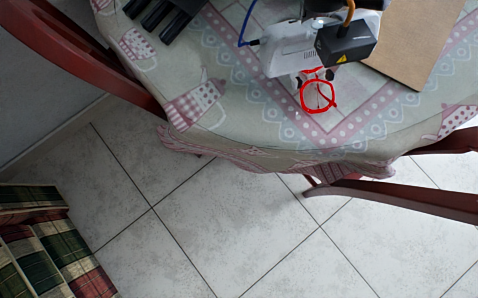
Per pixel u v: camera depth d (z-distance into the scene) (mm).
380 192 524
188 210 1193
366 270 1144
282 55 407
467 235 1170
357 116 486
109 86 373
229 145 494
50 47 291
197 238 1170
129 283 1136
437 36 506
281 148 482
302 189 1209
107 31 514
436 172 1223
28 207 909
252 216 1187
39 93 941
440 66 504
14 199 878
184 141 527
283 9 527
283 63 418
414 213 1188
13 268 752
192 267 1148
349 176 761
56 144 1237
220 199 1201
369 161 512
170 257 1156
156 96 491
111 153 1242
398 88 496
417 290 1129
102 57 539
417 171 1224
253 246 1163
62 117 1126
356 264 1149
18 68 809
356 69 503
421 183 1213
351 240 1167
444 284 1133
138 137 1256
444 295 1125
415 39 504
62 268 890
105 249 1162
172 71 502
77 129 1251
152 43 513
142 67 500
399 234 1172
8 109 908
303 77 500
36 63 836
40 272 795
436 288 1130
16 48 755
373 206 1194
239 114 486
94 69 335
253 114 486
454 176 1219
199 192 1207
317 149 478
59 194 1115
